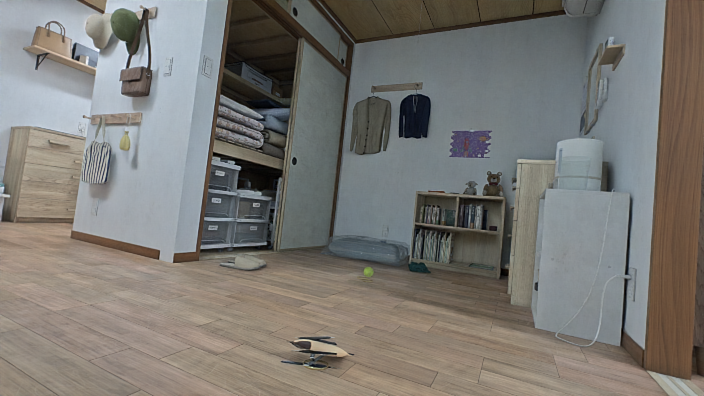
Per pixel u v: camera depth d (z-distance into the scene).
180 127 2.125
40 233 2.615
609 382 1.007
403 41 3.704
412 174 3.519
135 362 0.827
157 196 2.160
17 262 1.664
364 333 1.196
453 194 3.020
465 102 3.350
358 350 1.043
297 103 3.076
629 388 0.980
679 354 1.096
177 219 2.057
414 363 0.993
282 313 1.319
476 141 3.266
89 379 0.734
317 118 3.391
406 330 1.276
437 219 3.113
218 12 2.207
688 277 1.104
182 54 2.183
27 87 3.372
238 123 2.657
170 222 2.082
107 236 2.356
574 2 2.344
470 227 2.975
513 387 0.909
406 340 1.172
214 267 2.046
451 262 3.105
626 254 1.430
